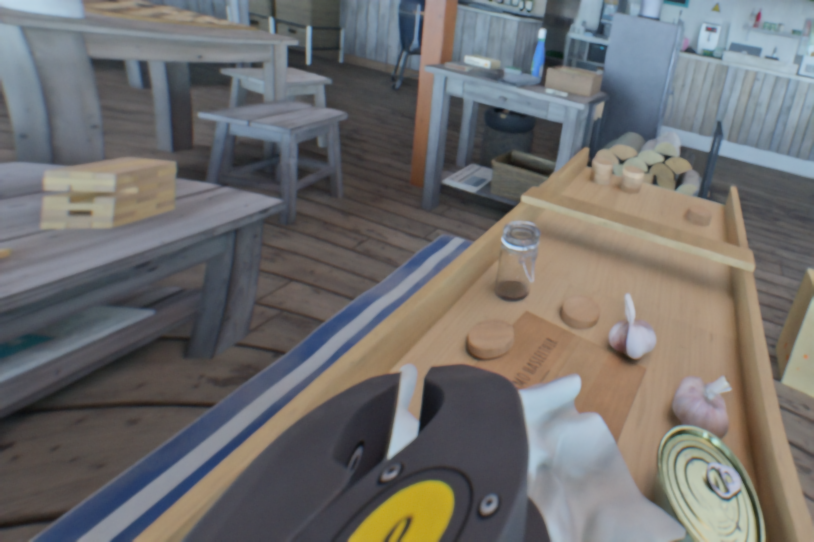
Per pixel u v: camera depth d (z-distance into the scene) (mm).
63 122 1775
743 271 663
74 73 1758
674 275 712
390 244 1938
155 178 1176
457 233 2127
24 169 1393
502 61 4963
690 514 341
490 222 2290
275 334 1401
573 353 502
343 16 5398
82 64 1762
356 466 140
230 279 1281
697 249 677
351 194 2296
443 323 513
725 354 554
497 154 2704
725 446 388
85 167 1147
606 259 719
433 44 2319
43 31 1709
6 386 1202
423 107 2409
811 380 1544
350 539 96
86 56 1763
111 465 1167
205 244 1216
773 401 428
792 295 2164
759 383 448
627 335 516
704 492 355
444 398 140
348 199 2240
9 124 2634
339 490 106
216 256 1249
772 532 375
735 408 476
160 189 1191
